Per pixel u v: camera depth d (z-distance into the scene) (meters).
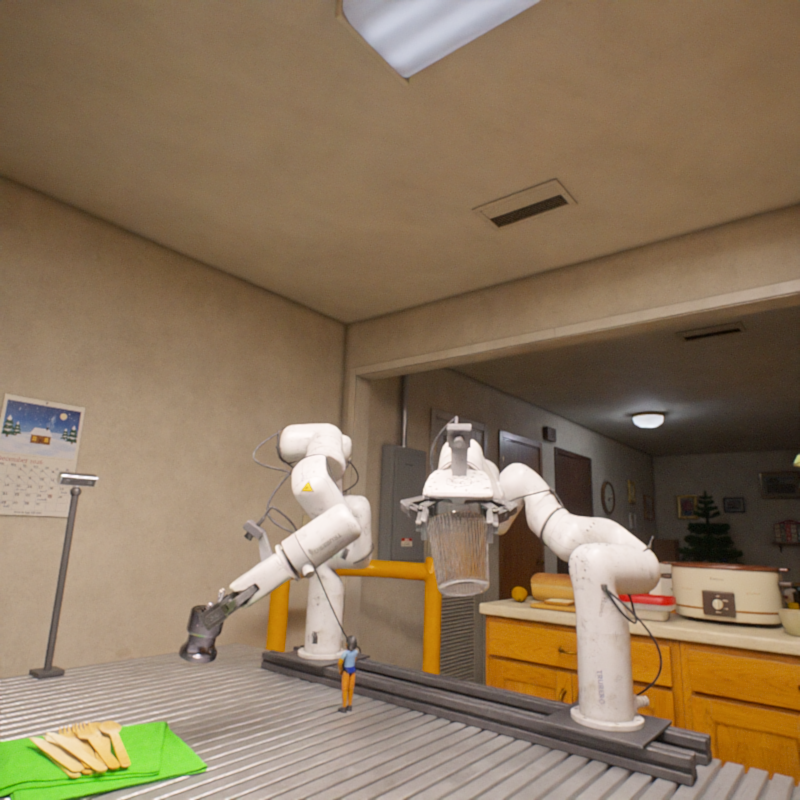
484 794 0.834
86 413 2.295
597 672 1.026
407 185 2.118
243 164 2.028
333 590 1.502
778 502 7.556
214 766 0.898
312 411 3.267
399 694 1.252
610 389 4.914
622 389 4.900
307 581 3.097
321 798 0.804
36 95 1.732
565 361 4.174
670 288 2.385
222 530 2.722
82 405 2.286
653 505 8.372
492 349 2.865
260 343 3.027
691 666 1.826
